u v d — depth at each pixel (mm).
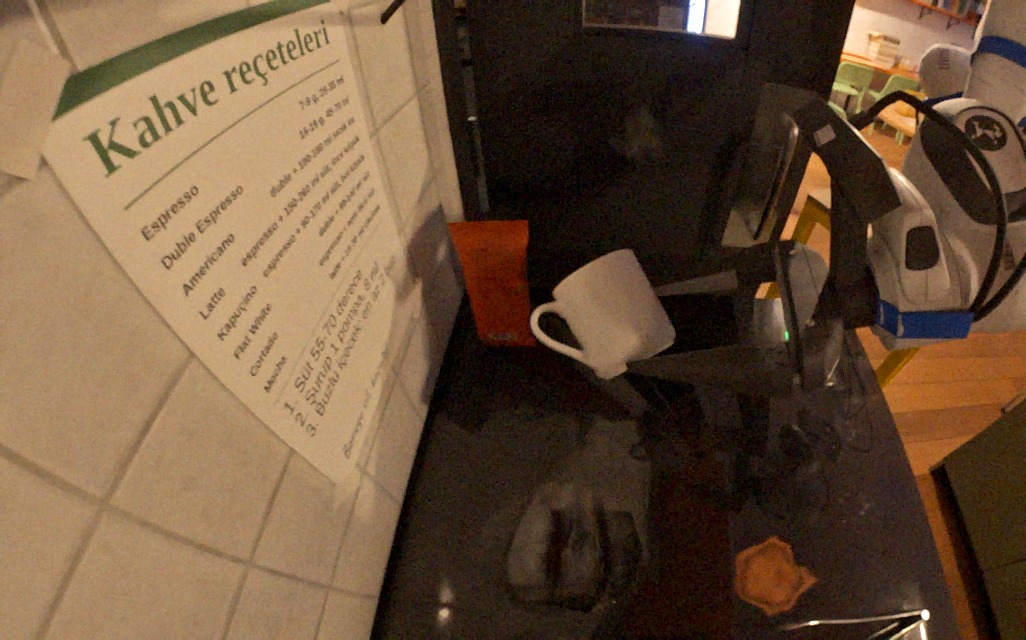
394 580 313
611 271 324
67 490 74
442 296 493
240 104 153
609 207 663
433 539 345
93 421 88
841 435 397
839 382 450
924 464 1111
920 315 193
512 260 393
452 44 441
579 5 445
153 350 118
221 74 137
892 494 334
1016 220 159
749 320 534
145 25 93
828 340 218
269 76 169
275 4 158
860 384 444
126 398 104
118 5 80
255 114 165
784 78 465
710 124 535
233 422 163
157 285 119
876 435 389
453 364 498
